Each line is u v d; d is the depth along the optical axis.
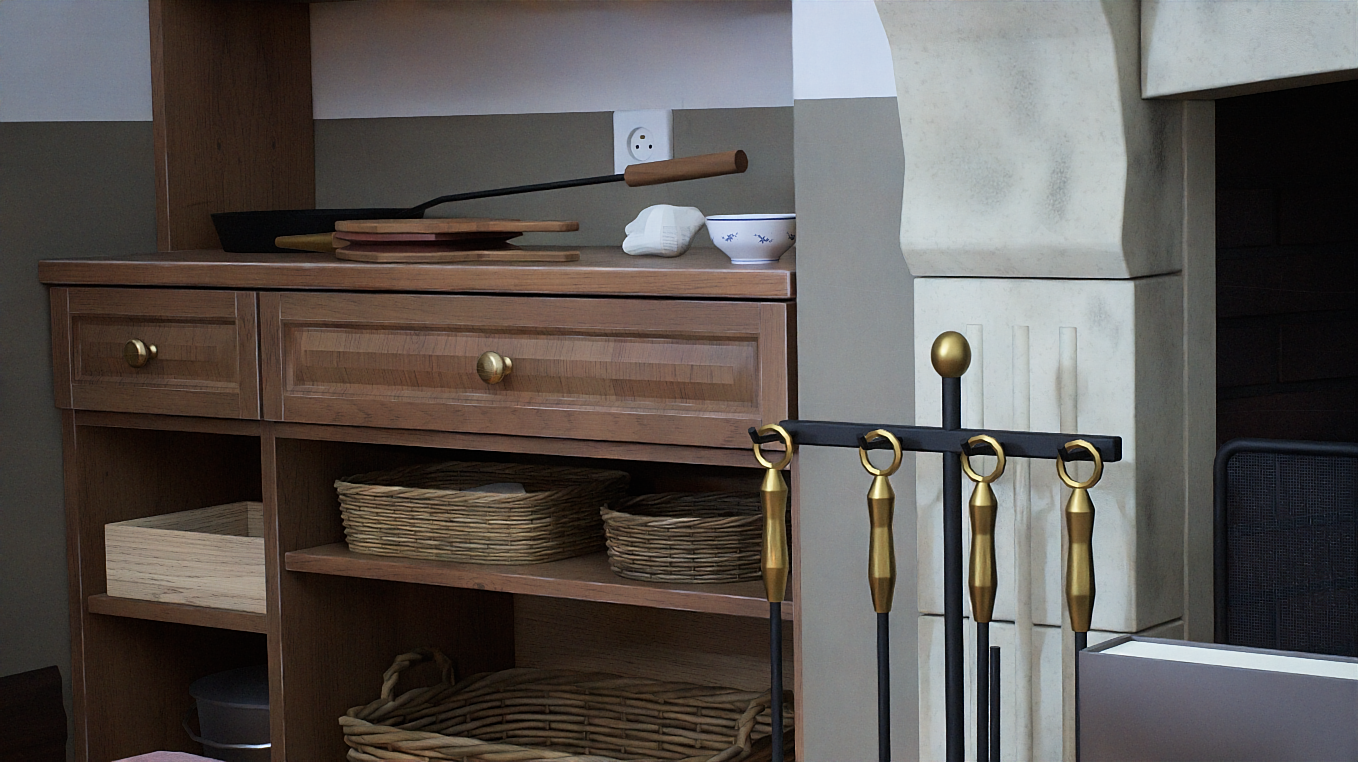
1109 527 2.308
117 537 3.217
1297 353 2.469
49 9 3.190
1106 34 2.231
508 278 2.778
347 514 3.024
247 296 3.004
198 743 3.394
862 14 2.522
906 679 2.553
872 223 2.534
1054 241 2.289
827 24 2.544
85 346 3.168
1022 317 2.339
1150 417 2.312
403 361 2.883
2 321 3.148
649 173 3.018
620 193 3.256
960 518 2.234
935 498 2.403
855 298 2.551
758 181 3.141
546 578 2.833
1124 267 2.268
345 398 2.933
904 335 2.524
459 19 3.376
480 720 3.285
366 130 3.478
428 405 2.867
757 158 3.140
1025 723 2.364
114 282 3.110
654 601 2.755
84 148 3.241
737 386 2.642
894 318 2.529
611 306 2.718
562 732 3.301
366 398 2.917
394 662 3.179
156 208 3.333
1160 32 2.253
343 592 3.127
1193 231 2.364
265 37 3.449
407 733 2.973
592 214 3.282
